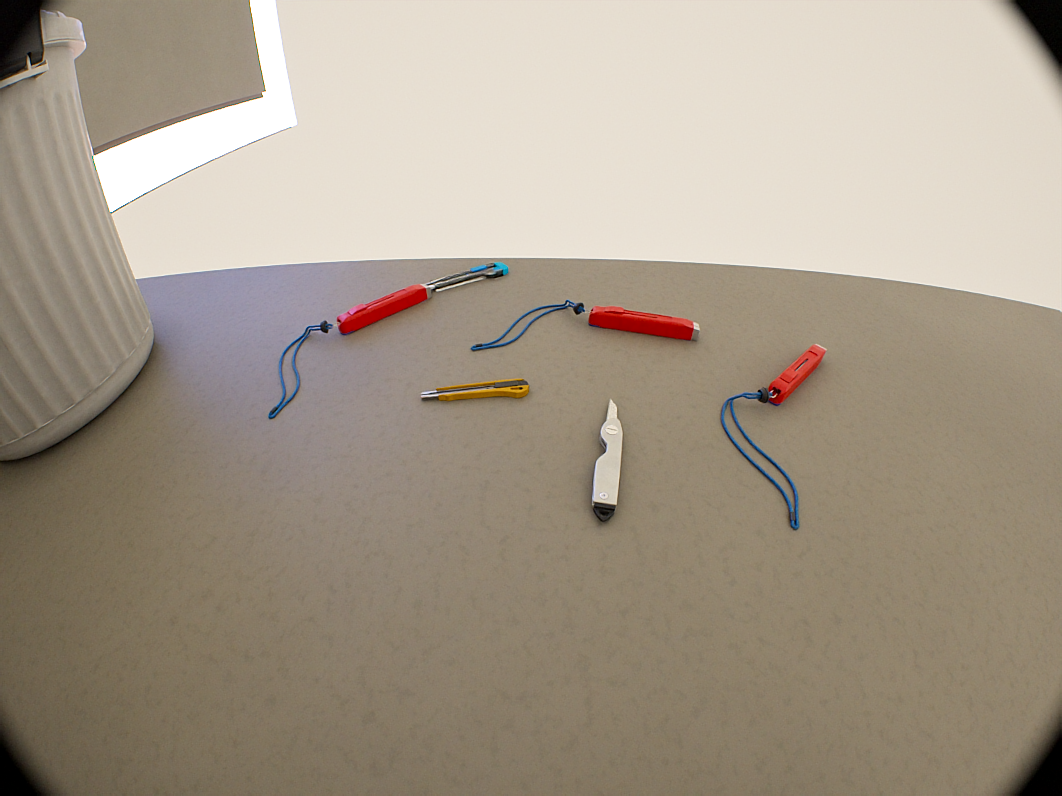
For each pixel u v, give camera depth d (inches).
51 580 12.32
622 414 19.81
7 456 15.60
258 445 18.26
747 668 11.52
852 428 18.99
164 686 10.45
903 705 9.93
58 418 16.79
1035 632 10.41
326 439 18.60
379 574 13.98
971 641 10.91
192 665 11.11
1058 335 27.51
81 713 9.08
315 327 25.55
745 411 19.94
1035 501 14.86
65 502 15.19
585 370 22.24
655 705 10.94
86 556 13.40
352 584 13.67
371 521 15.54
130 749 8.75
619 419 19.57
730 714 10.58
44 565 12.73
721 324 25.74
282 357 23.10
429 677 11.57
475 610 13.14
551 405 20.27
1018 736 7.92
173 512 15.37
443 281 29.03
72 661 10.27
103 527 14.50
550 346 23.83
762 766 9.42
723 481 16.87
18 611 10.99
